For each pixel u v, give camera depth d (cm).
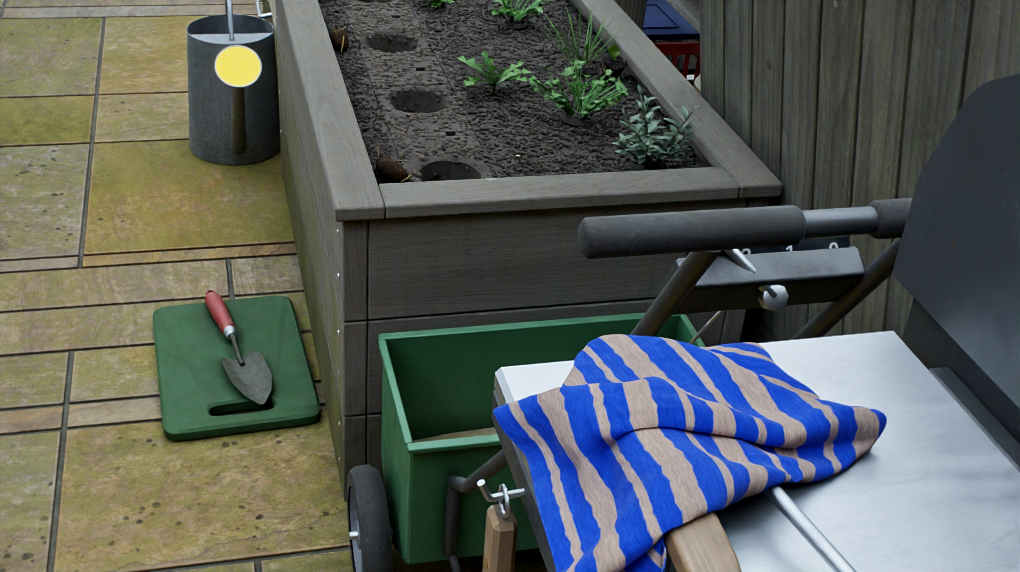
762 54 180.9
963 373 83.6
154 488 196.4
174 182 285.1
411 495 158.8
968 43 127.2
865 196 157.7
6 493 193.1
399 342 173.3
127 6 382.3
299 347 228.0
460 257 176.8
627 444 68.1
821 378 81.5
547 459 71.7
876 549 67.8
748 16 183.0
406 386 178.0
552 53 235.0
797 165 177.2
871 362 83.5
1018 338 75.8
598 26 239.2
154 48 354.4
